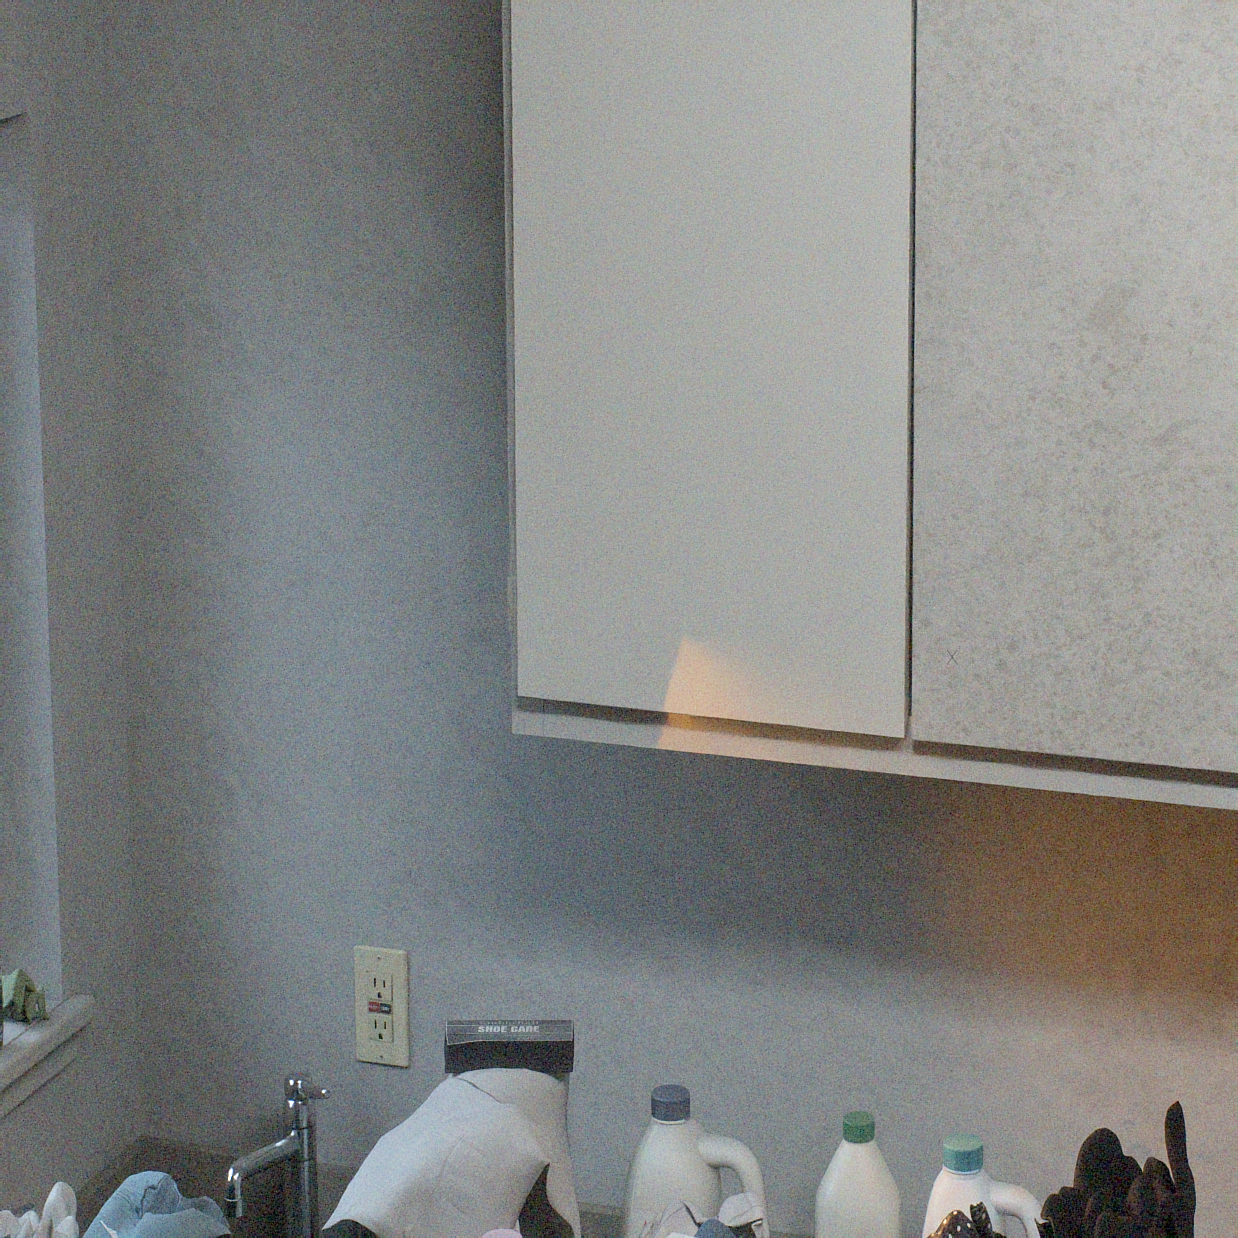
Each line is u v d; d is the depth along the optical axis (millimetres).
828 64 3543
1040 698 3583
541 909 4181
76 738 4206
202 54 4138
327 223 4121
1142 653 3539
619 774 4117
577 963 4177
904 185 3538
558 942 4181
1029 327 3520
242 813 4293
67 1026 4161
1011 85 3485
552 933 4181
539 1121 3959
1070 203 3485
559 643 3750
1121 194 3467
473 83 4030
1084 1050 3984
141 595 4288
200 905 4335
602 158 3641
